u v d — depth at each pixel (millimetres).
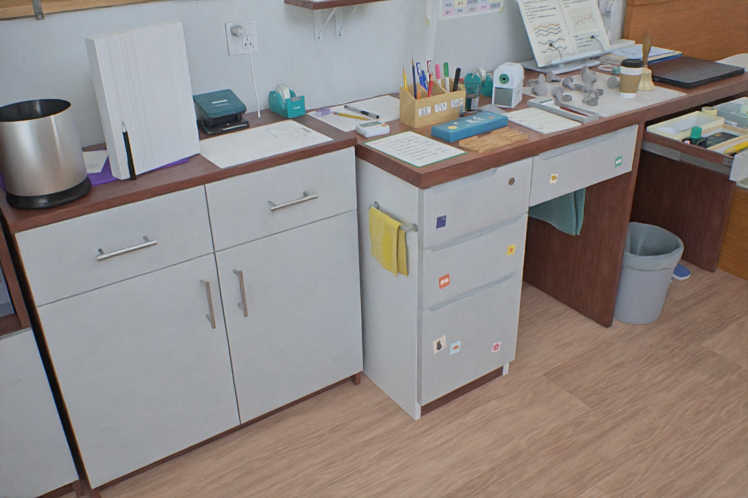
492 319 1917
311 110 2014
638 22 2664
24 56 1561
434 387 1884
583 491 1690
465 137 1758
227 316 1688
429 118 1856
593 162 1911
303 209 1697
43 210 1362
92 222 1409
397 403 1993
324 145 1657
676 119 2084
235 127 1776
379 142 1746
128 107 1444
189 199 1514
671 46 2843
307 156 1641
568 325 2321
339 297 1874
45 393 1533
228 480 1753
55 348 1465
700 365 2110
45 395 1535
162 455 1734
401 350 1884
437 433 1885
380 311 1921
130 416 1637
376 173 1733
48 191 1352
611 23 2659
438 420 1930
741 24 3082
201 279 1607
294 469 1781
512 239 1835
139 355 1589
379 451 1831
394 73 2167
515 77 1941
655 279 2217
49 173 1339
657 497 1665
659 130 1984
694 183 2548
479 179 1697
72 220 1384
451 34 2237
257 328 1755
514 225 1818
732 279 2553
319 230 1750
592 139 1897
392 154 1667
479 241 1762
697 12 2859
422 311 1741
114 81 1402
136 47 1418
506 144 1711
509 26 2366
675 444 1819
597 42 2405
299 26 1923
